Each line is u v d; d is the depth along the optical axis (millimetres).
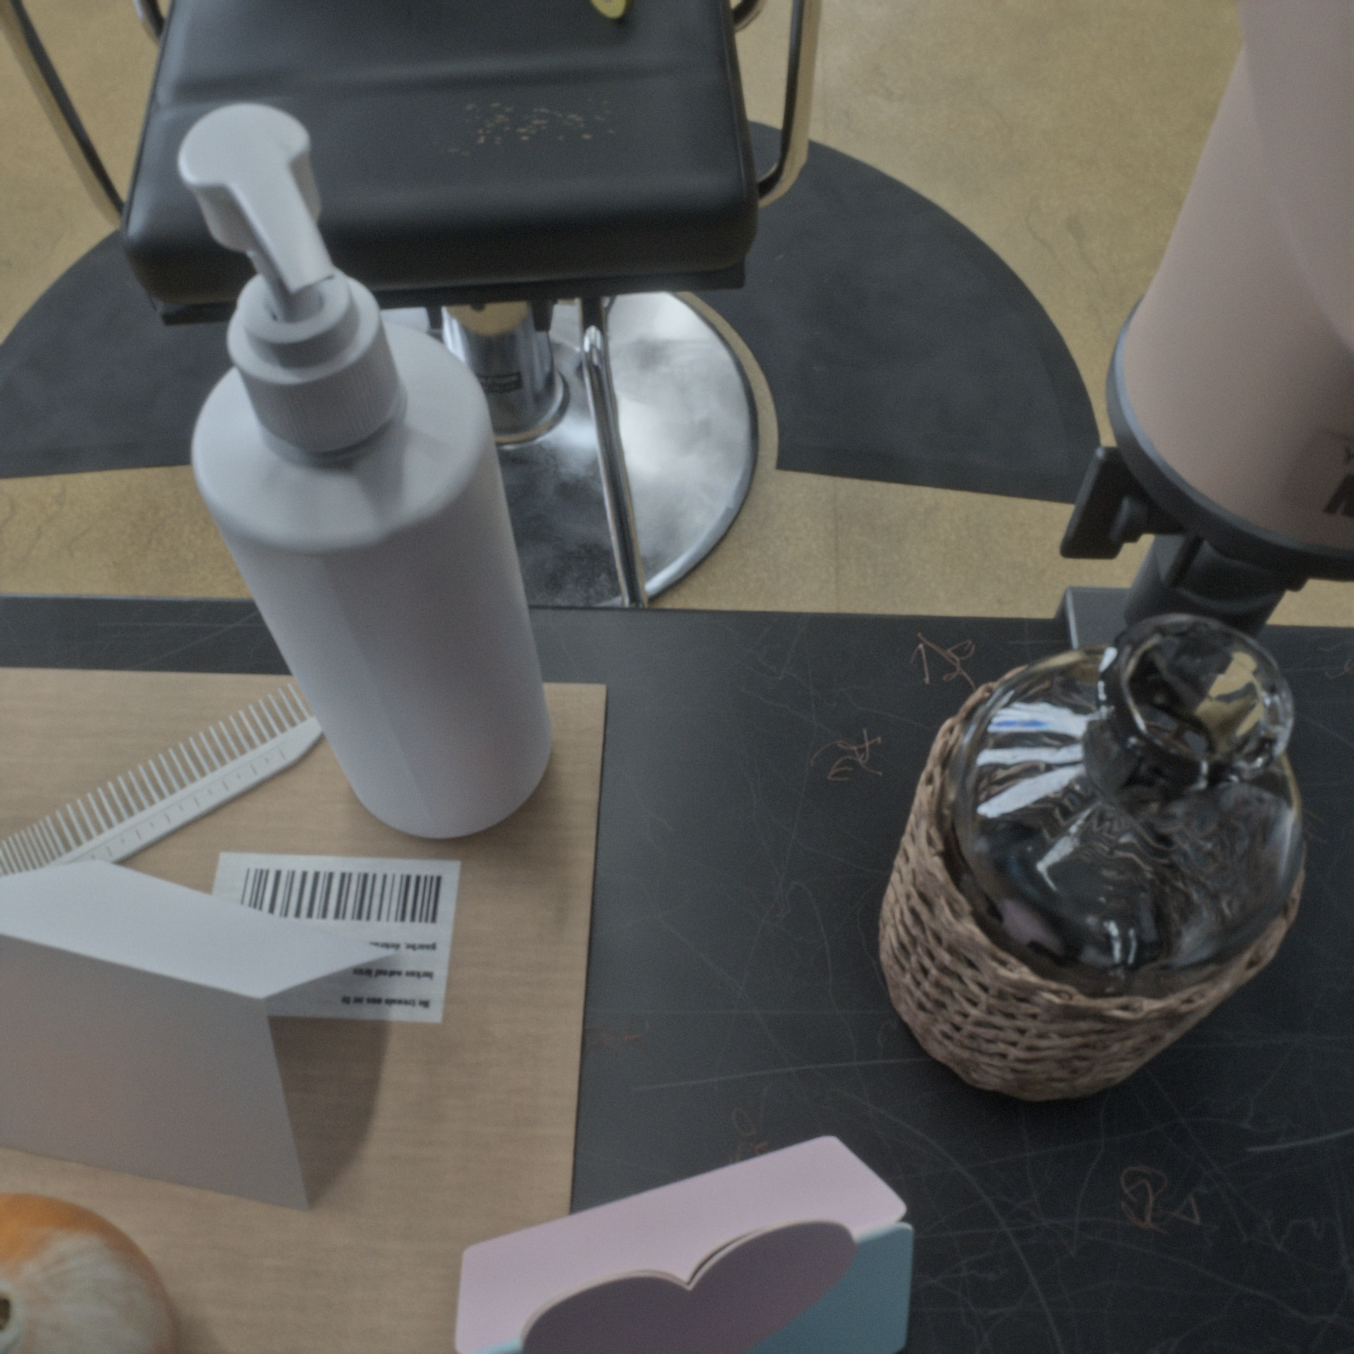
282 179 228
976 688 452
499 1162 376
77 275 1726
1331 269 217
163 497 1559
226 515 289
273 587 304
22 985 328
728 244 1038
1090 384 1623
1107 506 356
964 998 343
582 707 446
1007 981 312
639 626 466
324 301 273
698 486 1524
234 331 273
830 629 464
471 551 312
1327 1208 370
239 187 227
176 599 474
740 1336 318
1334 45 186
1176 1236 368
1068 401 1599
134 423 1598
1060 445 1562
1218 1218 370
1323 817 428
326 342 265
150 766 437
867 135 1845
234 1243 366
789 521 1529
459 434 297
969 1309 360
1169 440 304
